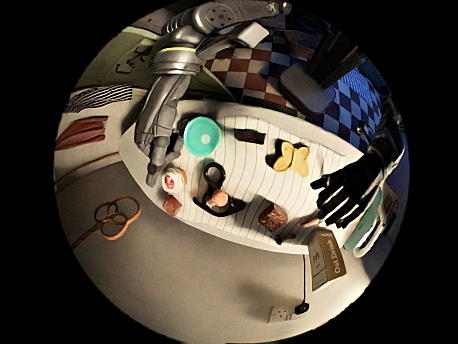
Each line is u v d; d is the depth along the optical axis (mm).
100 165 581
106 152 636
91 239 113
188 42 51
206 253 358
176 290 177
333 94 547
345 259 249
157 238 347
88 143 337
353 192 77
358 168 81
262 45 725
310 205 250
